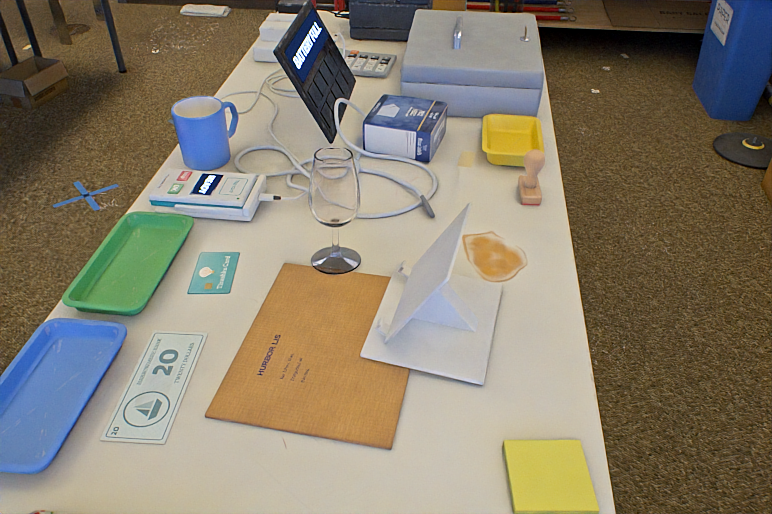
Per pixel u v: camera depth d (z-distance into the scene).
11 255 2.365
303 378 0.729
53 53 3.822
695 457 1.721
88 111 3.251
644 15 3.756
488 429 0.683
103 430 0.680
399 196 1.022
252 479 0.636
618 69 3.679
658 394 1.882
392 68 1.407
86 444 0.667
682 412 1.833
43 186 2.720
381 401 0.704
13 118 3.188
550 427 0.685
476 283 0.848
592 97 3.399
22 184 2.731
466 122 1.215
